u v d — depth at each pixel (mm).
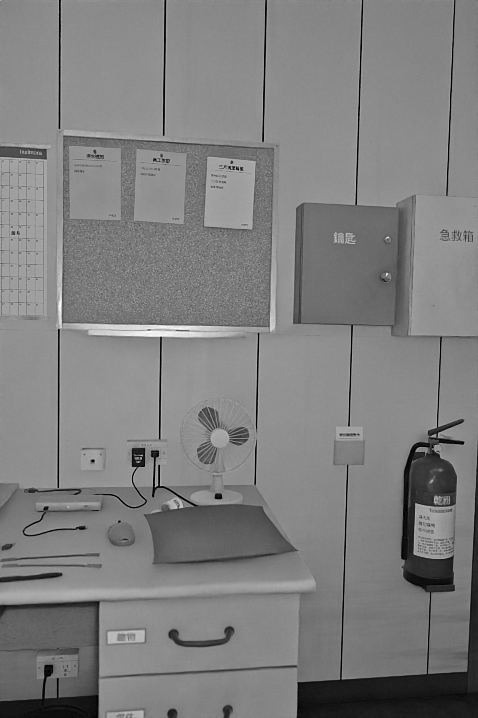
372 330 1843
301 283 1712
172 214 1725
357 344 1839
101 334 1656
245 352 1792
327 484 1853
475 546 1928
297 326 1809
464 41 1827
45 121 1673
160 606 1116
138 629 1111
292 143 1773
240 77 1740
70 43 1670
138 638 1111
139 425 1761
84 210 1690
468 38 1828
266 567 1185
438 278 1715
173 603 1119
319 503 1853
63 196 1681
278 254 1788
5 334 1693
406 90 1811
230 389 1793
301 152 1779
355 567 1883
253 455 1815
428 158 1834
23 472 1724
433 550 1735
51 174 1684
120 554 1237
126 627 1109
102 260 1706
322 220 1708
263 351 1799
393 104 1808
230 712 1138
